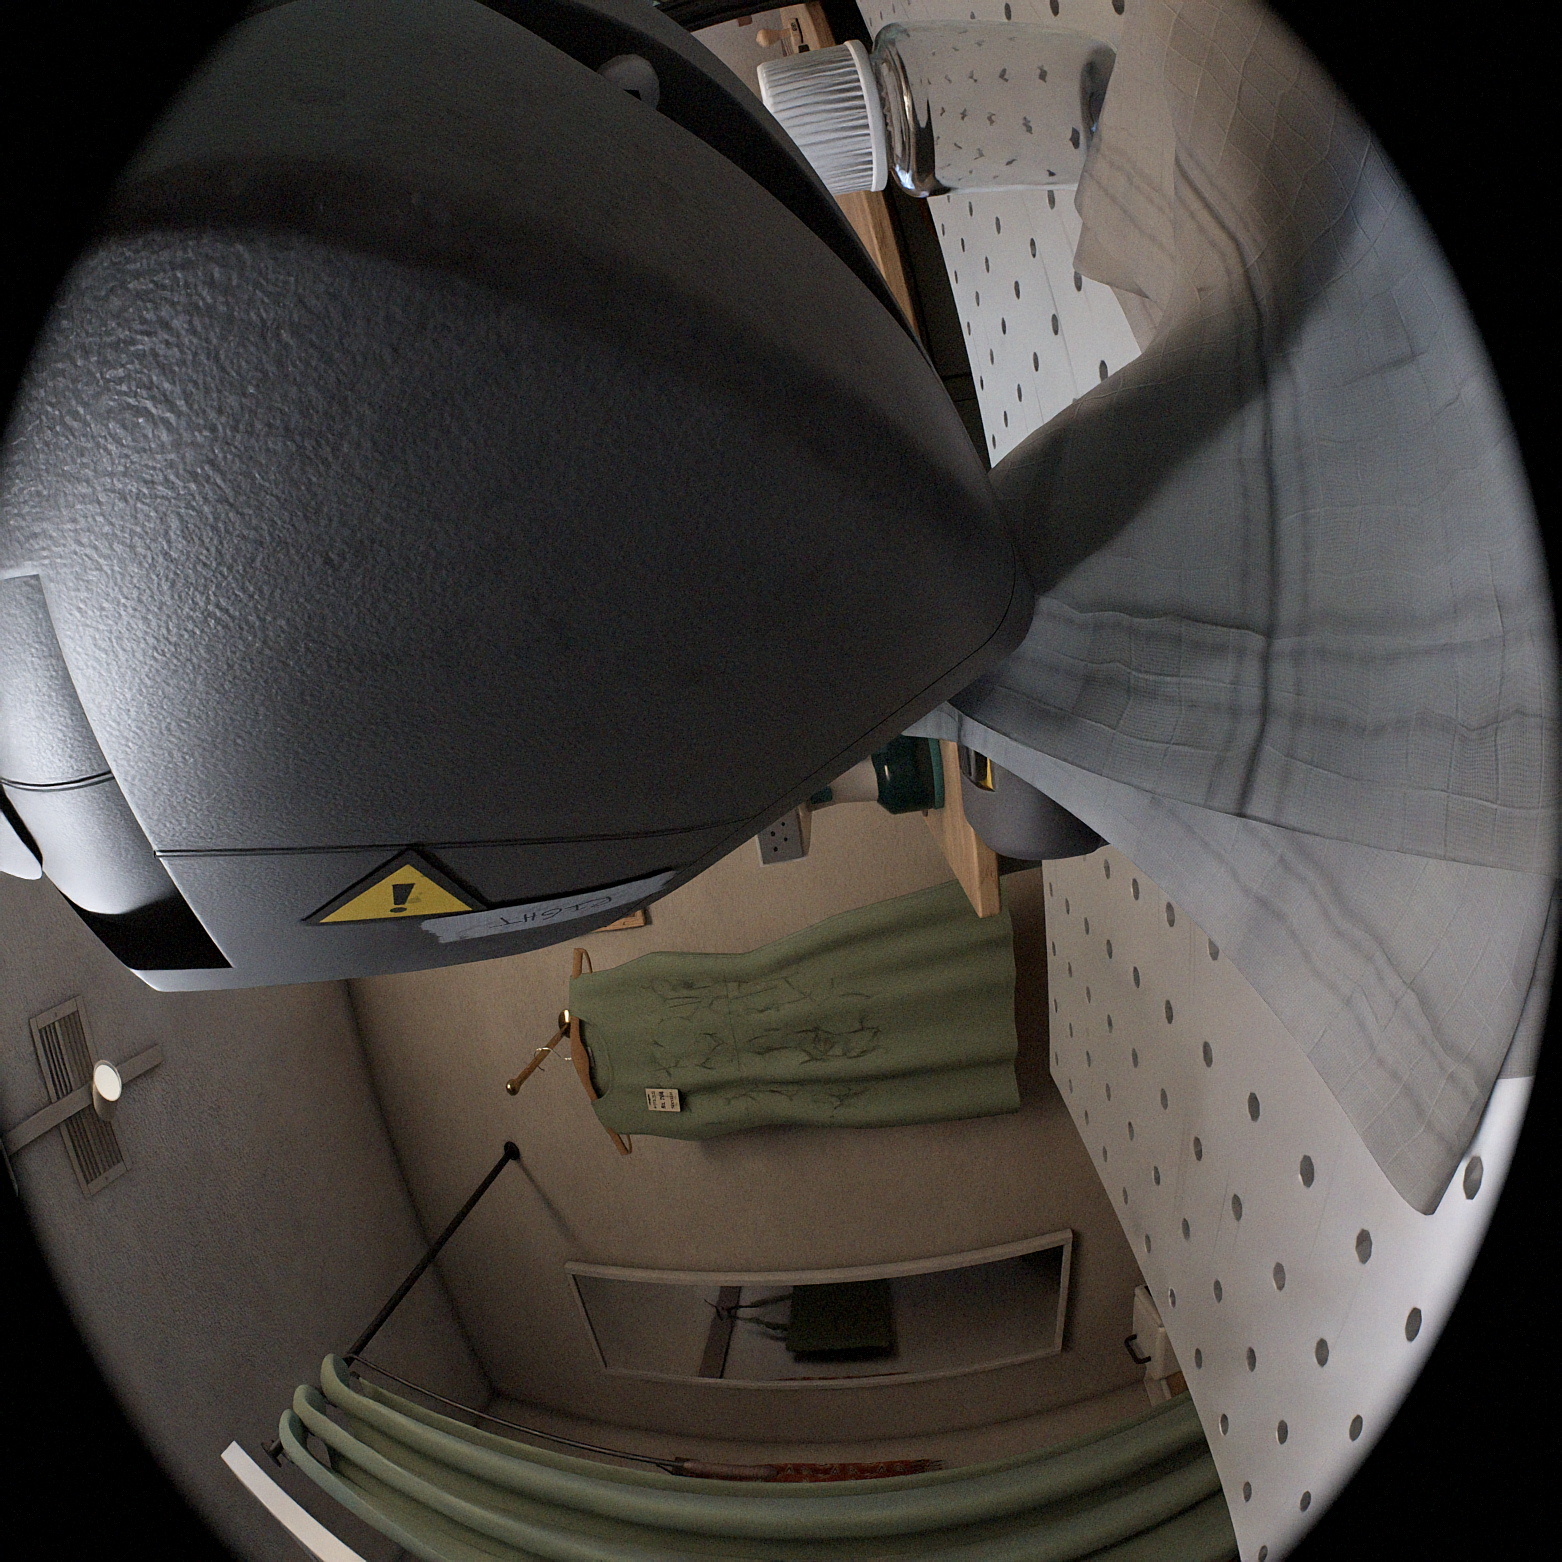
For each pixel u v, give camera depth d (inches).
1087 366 5.64
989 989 41.94
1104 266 3.61
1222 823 2.56
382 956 2.36
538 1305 62.58
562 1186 59.11
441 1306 63.95
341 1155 55.20
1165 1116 5.87
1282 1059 3.52
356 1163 57.19
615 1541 19.99
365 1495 19.18
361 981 61.53
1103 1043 8.16
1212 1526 10.69
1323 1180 2.71
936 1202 51.86
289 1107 49.41
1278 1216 3.26
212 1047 40.96
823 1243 54.36
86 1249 16.82
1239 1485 2.46
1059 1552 13.61
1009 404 8.70
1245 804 1.98
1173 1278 5.21
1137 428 2.58
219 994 43.25
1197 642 2.28
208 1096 38.99
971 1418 54.23
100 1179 22.18
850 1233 53.74
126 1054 29.98
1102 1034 8.20
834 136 3.55
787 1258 55.27
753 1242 55.70
